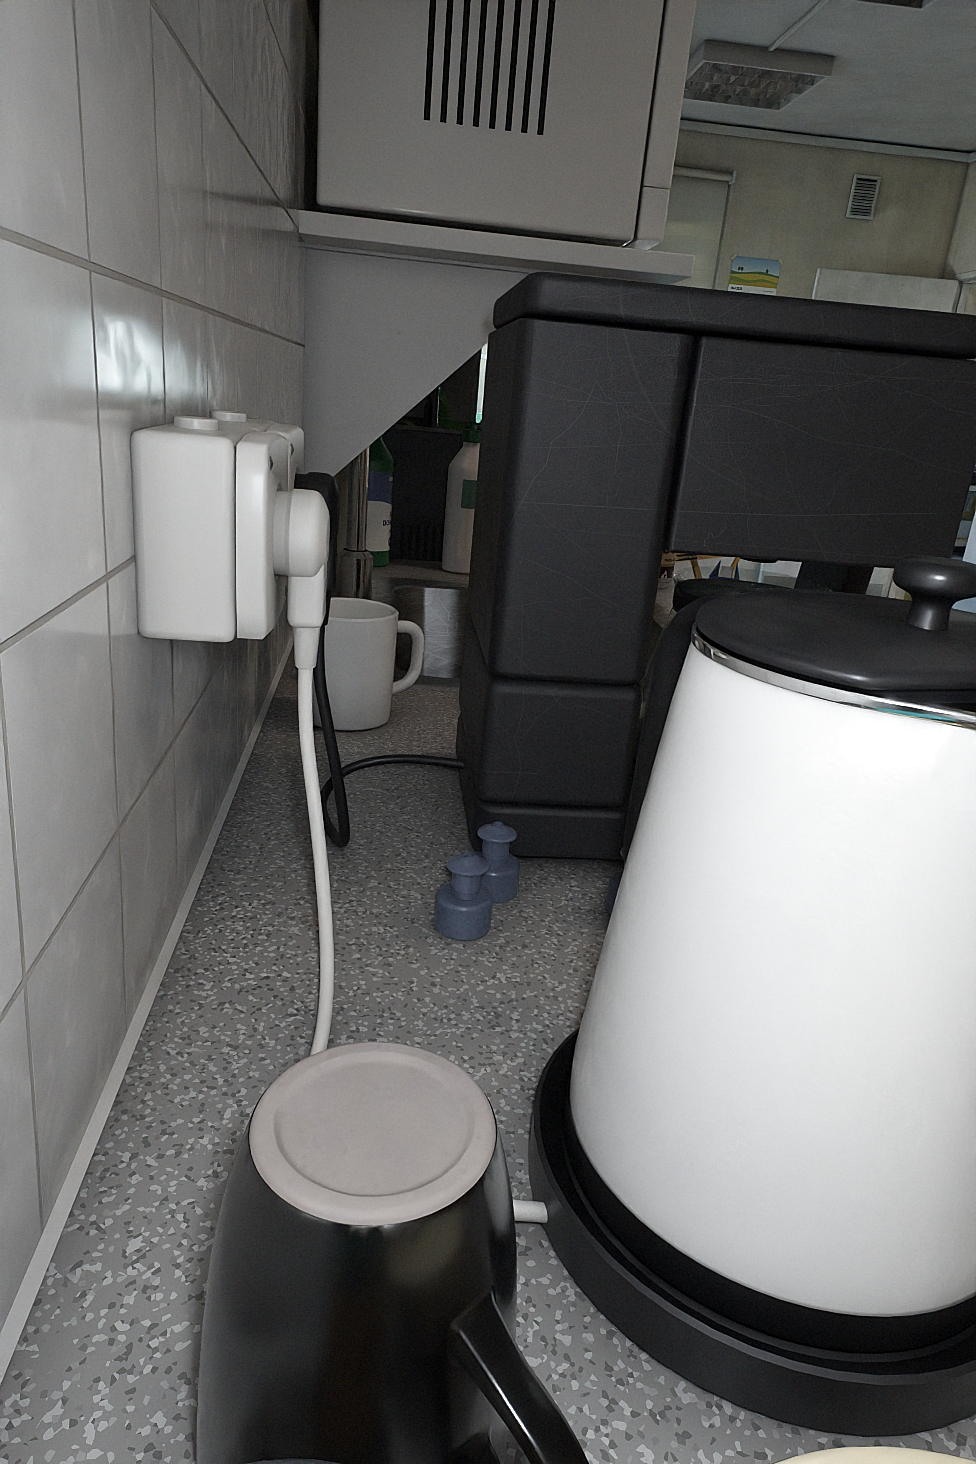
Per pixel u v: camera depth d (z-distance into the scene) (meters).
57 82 0.277
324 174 0.954
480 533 0.641
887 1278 0.280
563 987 0.480
